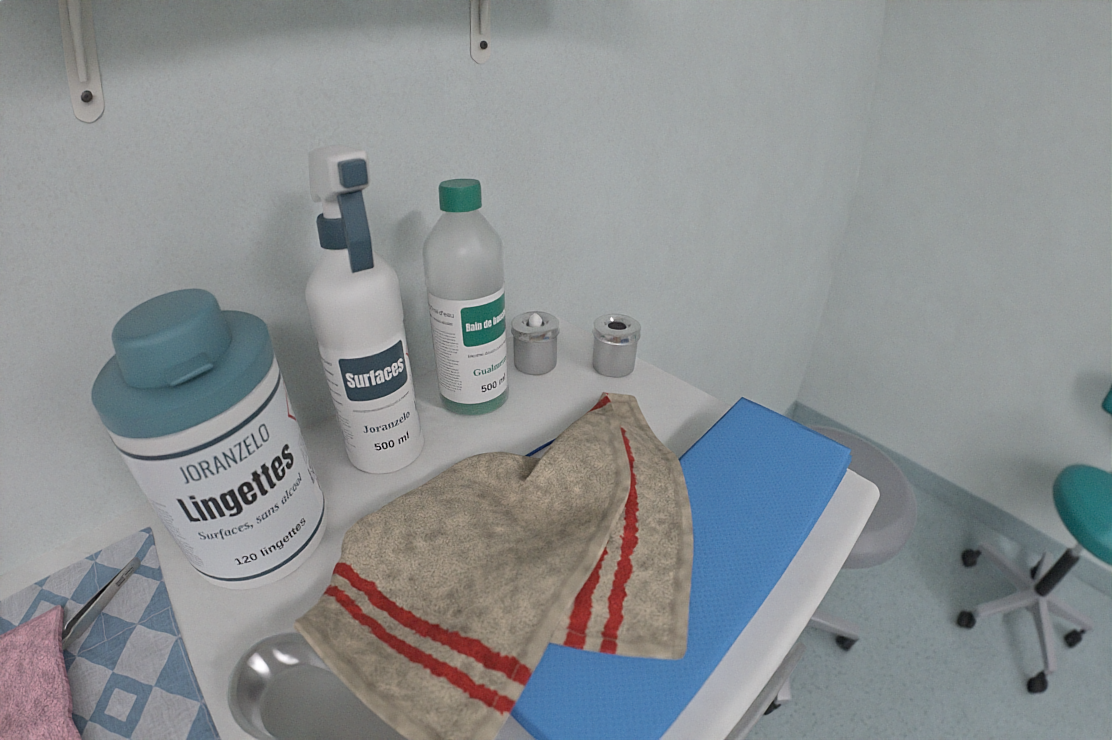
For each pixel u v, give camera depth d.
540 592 0.270
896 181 1.286
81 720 0.187
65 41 0.184
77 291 0.257
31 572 0.263
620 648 0.249
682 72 0.613
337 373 0.347
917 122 1.167
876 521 0.757
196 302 0.247
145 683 0.222
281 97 0.312
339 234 0.306
